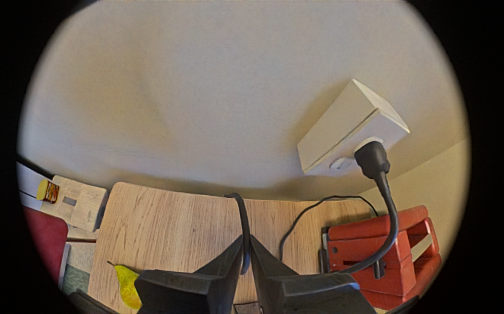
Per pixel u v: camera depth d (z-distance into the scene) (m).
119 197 0.238
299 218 0.304
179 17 0.066
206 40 0.083
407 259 0.110
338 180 0.324
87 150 0.216
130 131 0.170
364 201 0.386
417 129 0.139
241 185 0.350
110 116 0.141
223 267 0.058
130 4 0.051
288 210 0.317
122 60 0.085
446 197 0.164
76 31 0.051
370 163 0.099
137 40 0.074
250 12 0.066
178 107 0.139
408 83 0.086
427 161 0.230
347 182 0.341
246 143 0.195
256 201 0.313
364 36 0.066
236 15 0.068
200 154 0.223
